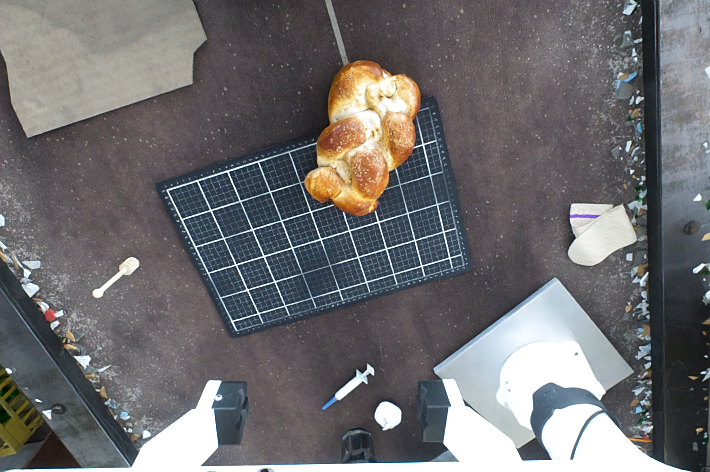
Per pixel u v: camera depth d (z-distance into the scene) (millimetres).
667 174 633
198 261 680
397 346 768
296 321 737
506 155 644
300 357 766
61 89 570
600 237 698
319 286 709
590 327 757
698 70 577
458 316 751
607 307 760
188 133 606
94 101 578
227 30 559
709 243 682
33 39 546
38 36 545
